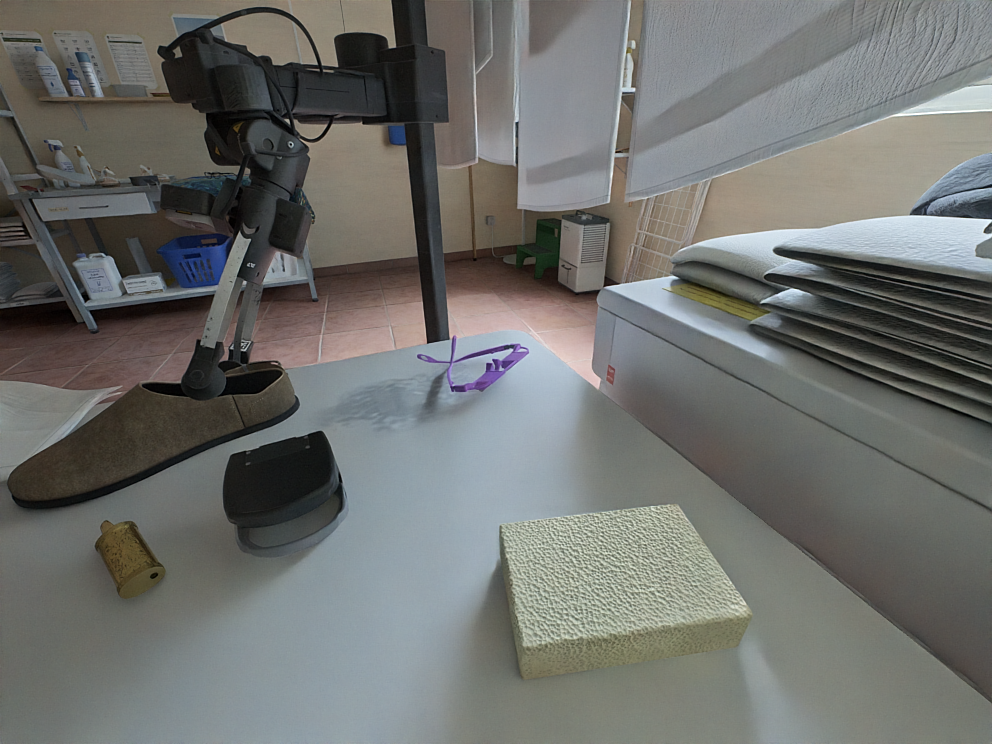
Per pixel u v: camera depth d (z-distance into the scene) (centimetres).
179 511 37.4
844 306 35.3
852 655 25.6
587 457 42.4
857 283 32.6
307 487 31.7
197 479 41.0
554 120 91.7
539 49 94.3
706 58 47.7
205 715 23.7
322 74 53.8
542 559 28.0
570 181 87.9
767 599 28.9
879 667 24.9
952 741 21.7
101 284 269.6
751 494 40.7
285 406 49.5
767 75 40.4
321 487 31.7
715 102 47.2
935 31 28.2
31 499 37.0
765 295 46.3
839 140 155.6
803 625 27.2
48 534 35.4
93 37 263.6
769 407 37.1
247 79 39.9
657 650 25.0
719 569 27.0
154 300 278.8
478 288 337.9
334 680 25.2
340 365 61.8
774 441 37.3
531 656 23.6
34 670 26.0
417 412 50.1
